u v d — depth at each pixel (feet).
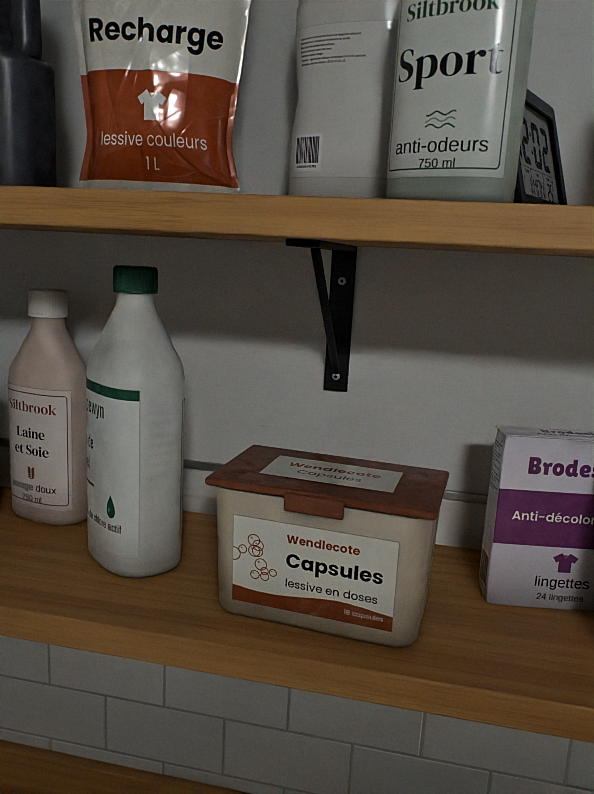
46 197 1.547
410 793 2.523
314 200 1.422
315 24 1.807
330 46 1.796
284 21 2.128
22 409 2.256
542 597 1.916
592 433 1.890
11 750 2.828
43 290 2.215
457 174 1.472
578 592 1.908
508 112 1.435
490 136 1.440
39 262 2.458
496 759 2.425
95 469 1.978
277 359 2.336
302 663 1.629
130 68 1.733
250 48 2.165
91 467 2.001
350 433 2.330
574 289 2.094
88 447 2.012
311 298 2.272
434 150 1.489
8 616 1.787
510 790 2.436
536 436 1.826
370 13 1.746
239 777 2.674
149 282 1.903
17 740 2.874
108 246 2.391
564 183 2.045
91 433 1.978
